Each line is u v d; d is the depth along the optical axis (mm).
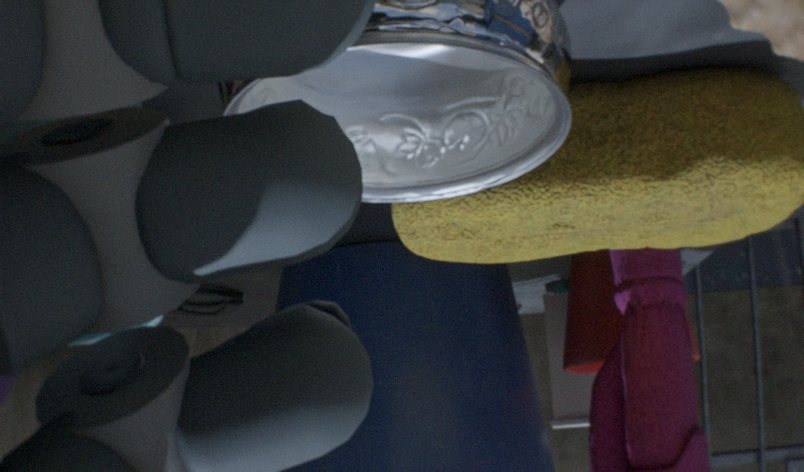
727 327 1474
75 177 84
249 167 91
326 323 105
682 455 351
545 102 253
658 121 287
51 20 68
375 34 179
